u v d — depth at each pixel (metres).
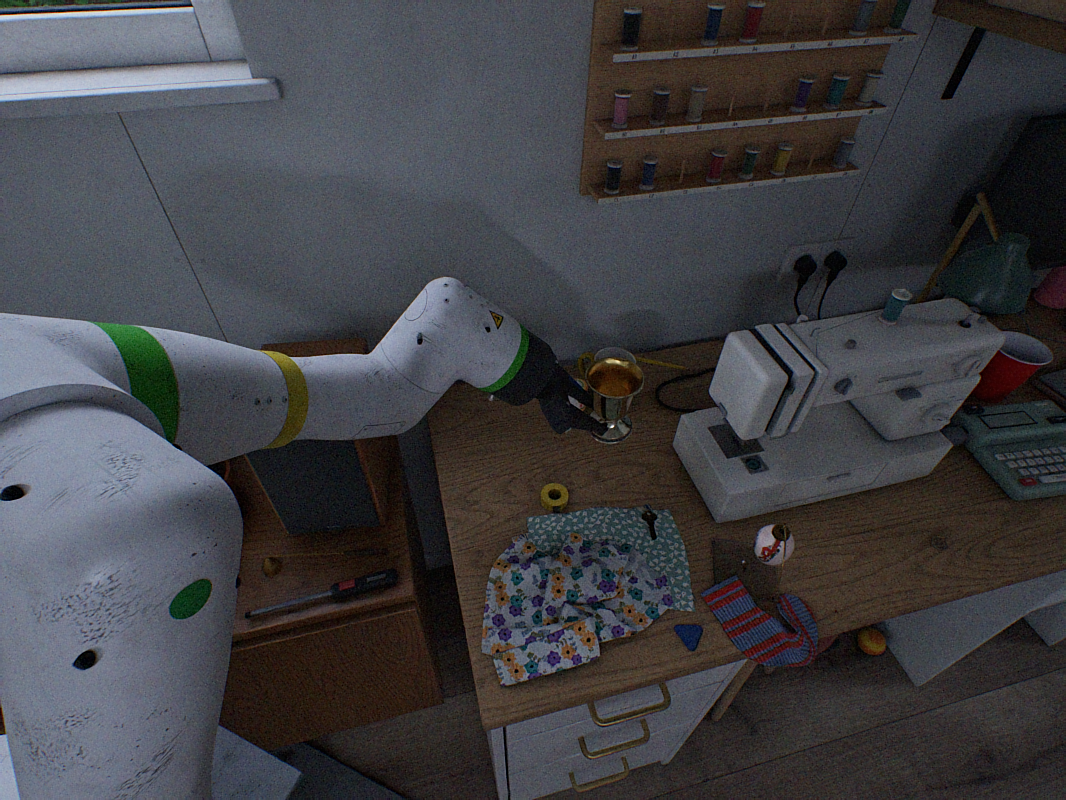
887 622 1.499
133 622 0.252
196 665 0.290
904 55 0.922
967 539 0.889
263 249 0.883
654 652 0.763
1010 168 0.937
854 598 0.819
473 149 0.856
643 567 0.848
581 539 0.875
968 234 1.024
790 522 0.908
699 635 0.775
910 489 0.955
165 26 0.737
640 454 1.005
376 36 0.726
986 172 1.139
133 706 0.271
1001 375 1.049
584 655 0.744
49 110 0.678
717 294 1.190
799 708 1.405
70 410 0.294
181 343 0.448
